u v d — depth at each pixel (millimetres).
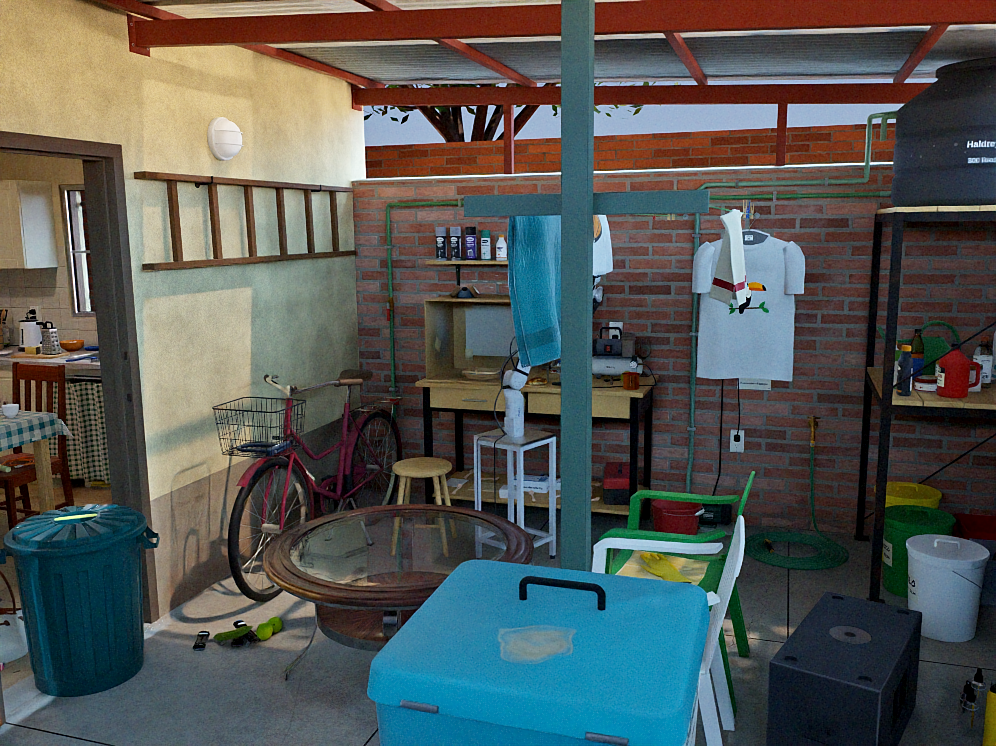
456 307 5338
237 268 4416
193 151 4054
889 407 3849
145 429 3826
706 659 2663
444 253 5283
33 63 3185
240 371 4477
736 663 3493
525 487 5110
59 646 3249
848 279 4698
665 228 4956
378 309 5608
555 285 2195
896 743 2869
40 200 6181
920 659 3507
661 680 1095
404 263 5498
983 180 3673
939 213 3668
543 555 4661
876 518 3942
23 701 3277
